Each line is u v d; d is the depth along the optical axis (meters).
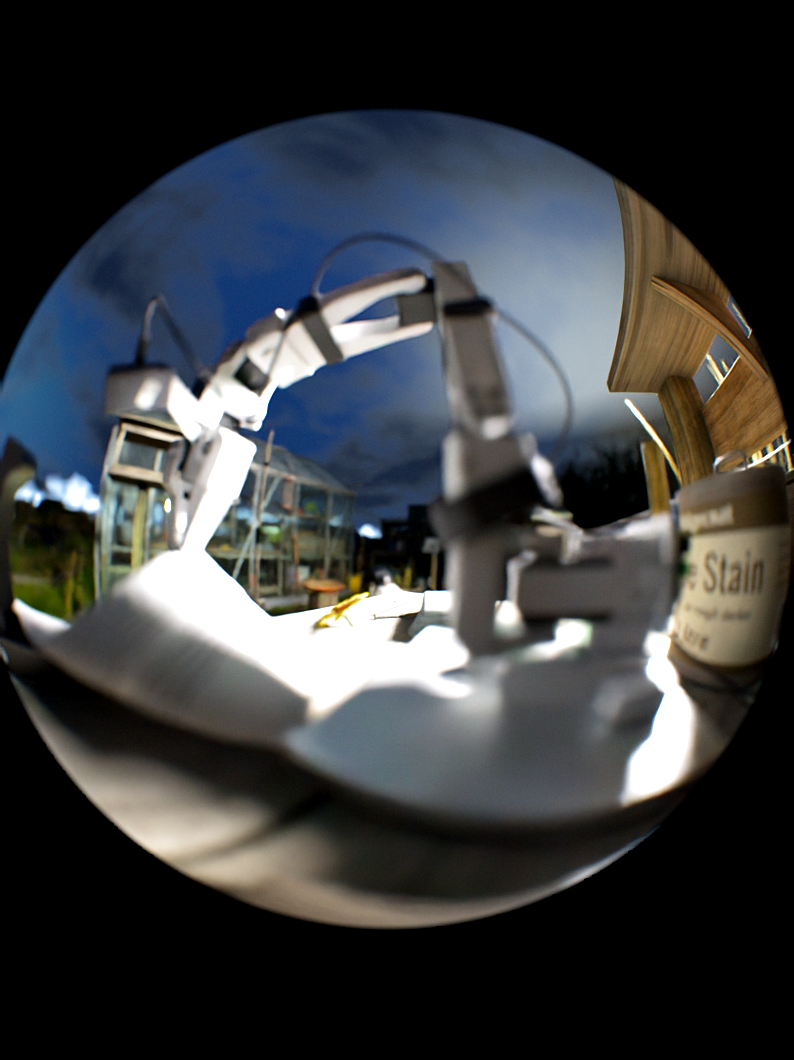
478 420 0.086
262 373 0.153
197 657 0.060
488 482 0.080
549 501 0.075
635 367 0.188
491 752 0.051
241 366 0.138
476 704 0.082
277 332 0.120
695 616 0.055
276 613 2.684
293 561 3.223
